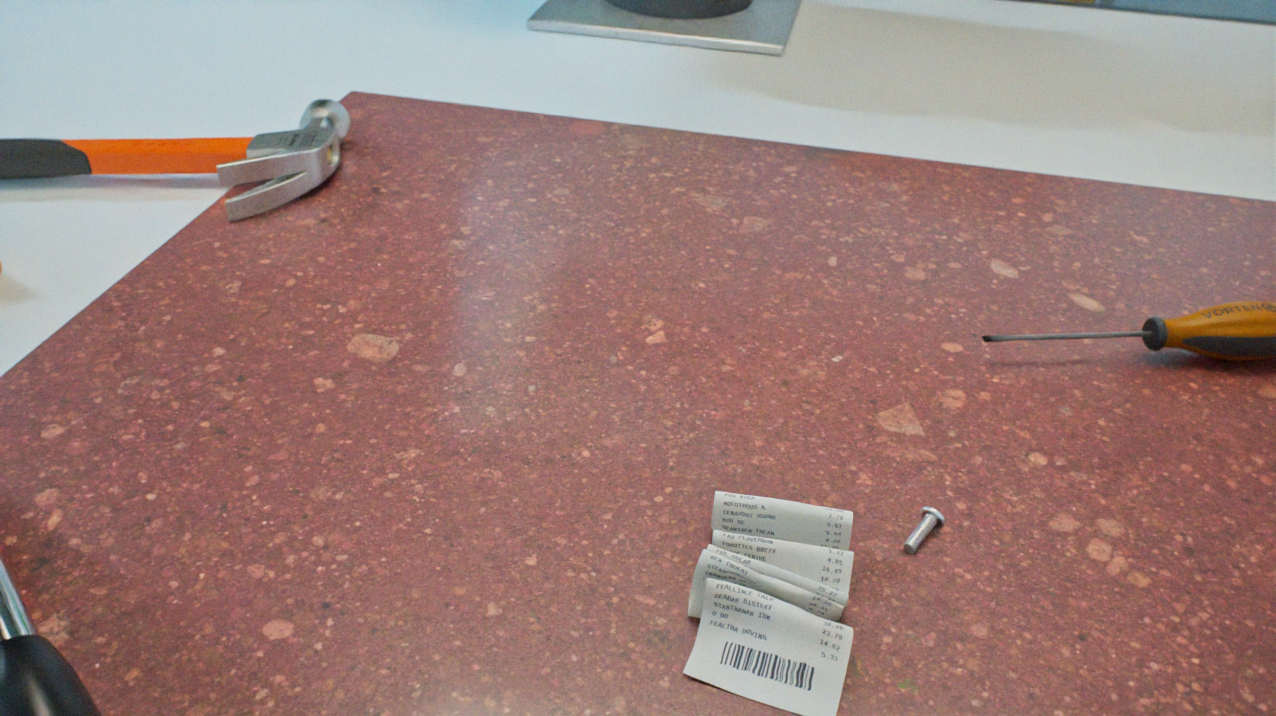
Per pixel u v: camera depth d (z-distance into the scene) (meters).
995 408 0.543
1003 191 0.751
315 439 0.504
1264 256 0.686
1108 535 0.470
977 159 0.799
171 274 0.621
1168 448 0.521
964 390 0.555
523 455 0.500
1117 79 0.952
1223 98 0.922
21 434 0.499
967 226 0.706
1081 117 0.875
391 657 0.402
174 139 0.712
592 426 0.519
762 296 0.624
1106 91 0.926
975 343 0.591
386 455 0.496
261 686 0.389
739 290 0.628
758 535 0.451
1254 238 0.706
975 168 0.781
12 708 0.313
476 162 0.759
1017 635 0.421
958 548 0.460
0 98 0.828
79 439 0.498
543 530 0.460
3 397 0.521
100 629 0.408
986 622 0.426
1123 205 0.740
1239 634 0.426
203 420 0.512
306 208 0.693
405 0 1.066
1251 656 0.417
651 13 1.017
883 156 0.793
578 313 0.602
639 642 0.412
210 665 0.396
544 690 0.392
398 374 0.548
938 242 0.686
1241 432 0.534
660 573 0.442
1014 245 0.686
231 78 0.879
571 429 0.517
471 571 0.439
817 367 0.567
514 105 0.853
